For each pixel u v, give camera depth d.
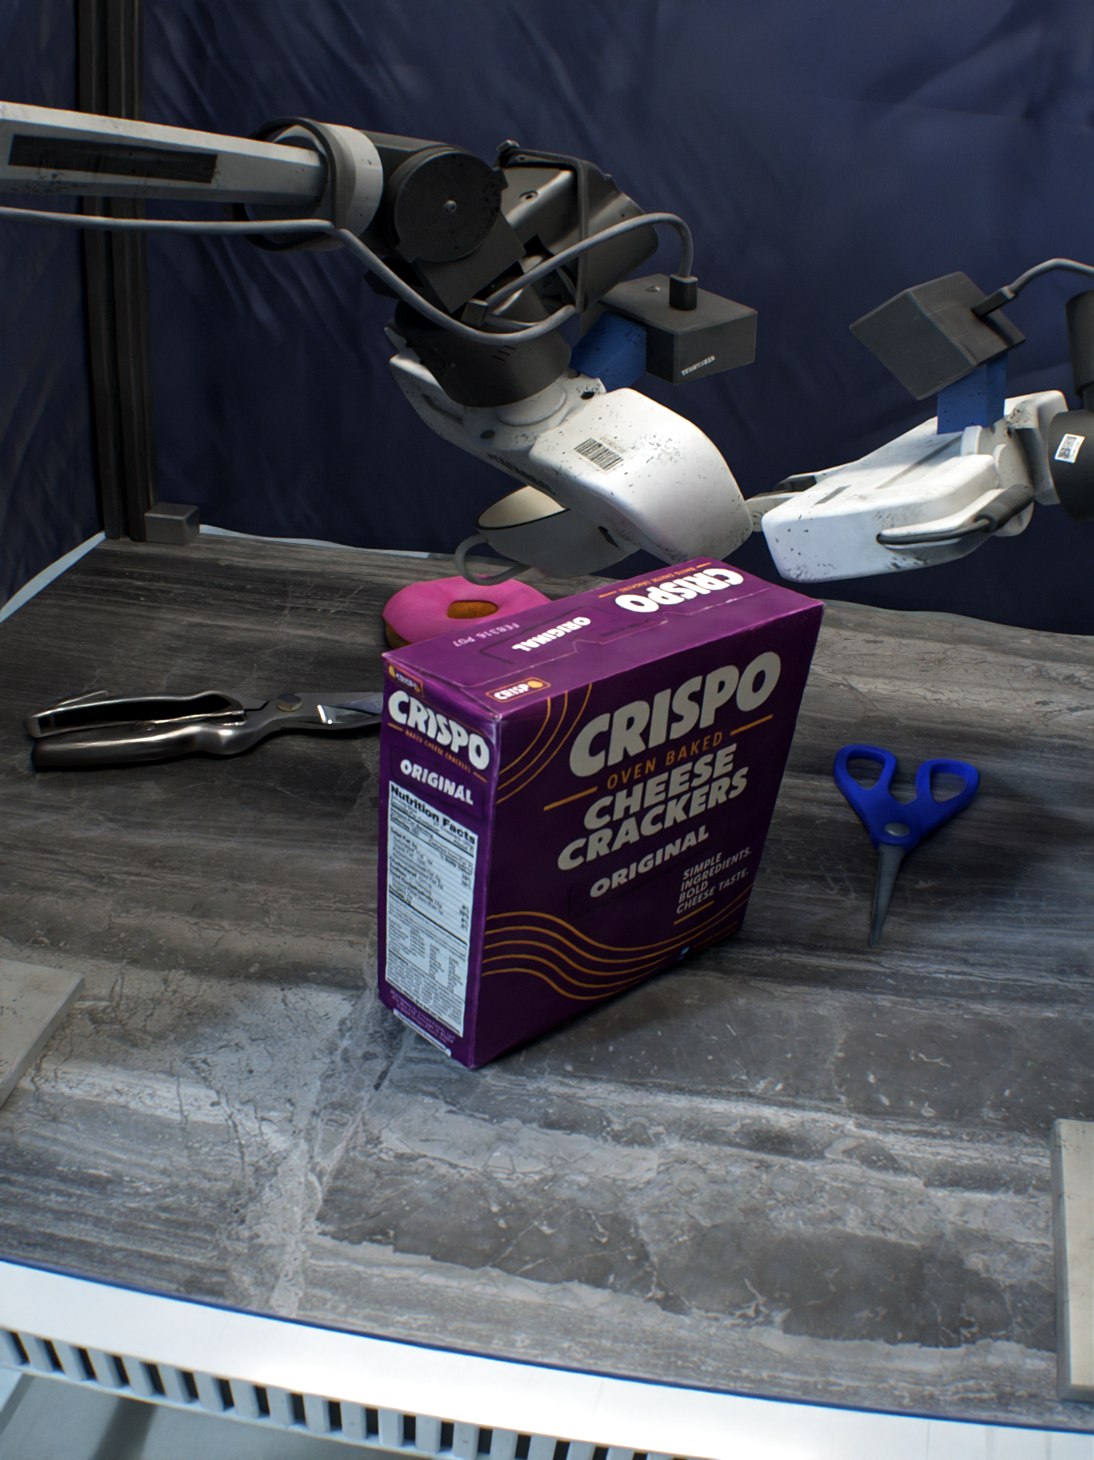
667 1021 0.652
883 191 0.868
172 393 1.040
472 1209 0.549
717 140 0.865
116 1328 0.489
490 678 0.521
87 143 0.439
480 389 0.624
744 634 0.568
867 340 0.604
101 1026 0.625
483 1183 0.561
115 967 0.661
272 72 0.881
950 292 0.611
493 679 0.521
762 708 0.603
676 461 0.616
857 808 0.803
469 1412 0.469
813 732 0.886
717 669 0.568
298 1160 0.566
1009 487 0.591
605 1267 0.527
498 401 0.631
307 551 1.076
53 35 0.835
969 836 0.796
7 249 0.869
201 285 0.988
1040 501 0.672
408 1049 0.627
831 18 0.806
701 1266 0.530
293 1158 0.566
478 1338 0.495
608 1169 0.572
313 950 0.681
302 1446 1.236
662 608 0.578
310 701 0.851
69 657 0.915
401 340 0.714
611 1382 0.483
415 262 0.551
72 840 0.745
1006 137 0.833
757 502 0.682
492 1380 0.482
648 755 0.567
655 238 0.625
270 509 1.080
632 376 0.676
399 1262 0.524
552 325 0.591
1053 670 0.977
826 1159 0.582
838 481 0.630
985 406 0.616
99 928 0.684
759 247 0.905
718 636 0.560
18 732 0.833
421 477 1.047
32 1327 0.485
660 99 0.852
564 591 1.039
